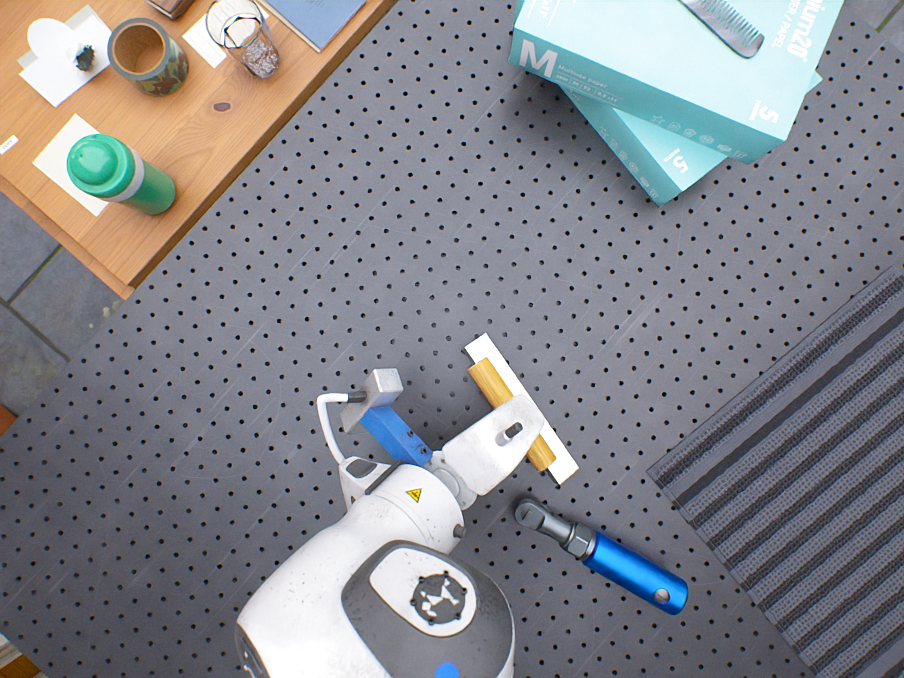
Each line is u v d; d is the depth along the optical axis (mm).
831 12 479
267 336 598
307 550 331
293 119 599
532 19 479
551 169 595
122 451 580
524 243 591
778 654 567
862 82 599
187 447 580
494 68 601
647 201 602
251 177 595
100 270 790
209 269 590
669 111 502
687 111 490
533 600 571
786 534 571
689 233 591
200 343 586
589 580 572
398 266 590
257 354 585
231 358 585
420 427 581
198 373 584
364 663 268
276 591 302
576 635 569
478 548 582
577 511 575
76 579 573
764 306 586
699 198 593
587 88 523
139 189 672
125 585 573
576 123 598
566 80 525
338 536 338
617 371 583
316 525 575
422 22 604
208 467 579
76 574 577
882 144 595
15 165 767
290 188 595
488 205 593
